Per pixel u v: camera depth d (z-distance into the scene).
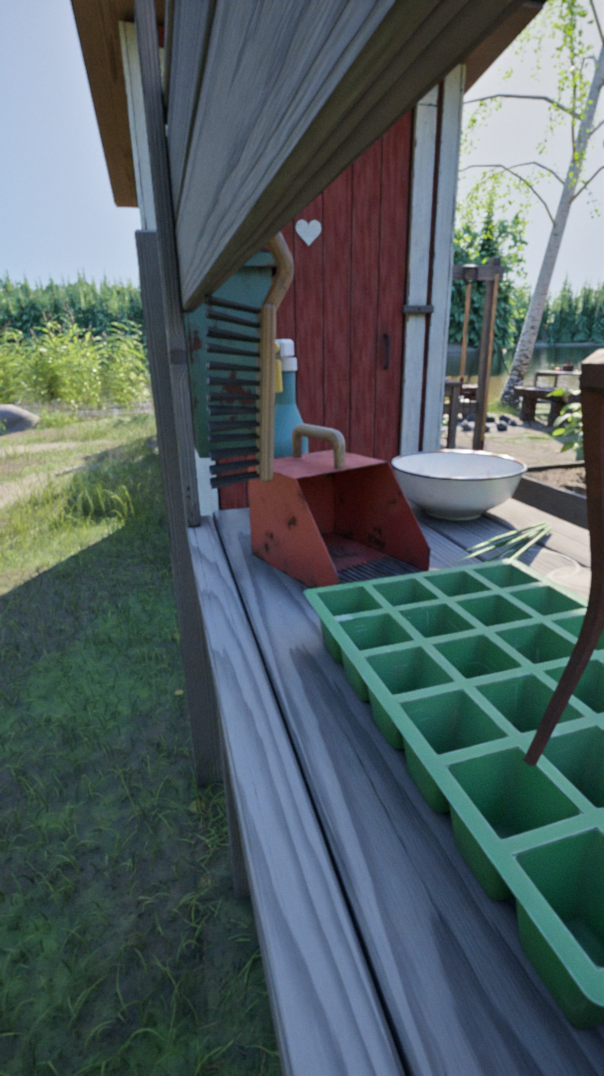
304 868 0.278
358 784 0.330
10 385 10.578
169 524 1.125
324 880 0.271
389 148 2.214
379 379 2.528
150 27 0.604
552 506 2.590
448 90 2.184
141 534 3.222
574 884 0.243
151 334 0.997
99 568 2.715
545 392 7.094
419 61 0.096
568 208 8.127
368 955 0.242
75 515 3.595
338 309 2.373
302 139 0.138
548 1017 0.214
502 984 0.226
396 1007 0.219
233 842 1.038
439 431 2.679
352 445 2.601
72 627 2.122
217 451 0.553
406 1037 0.210
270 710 0.399
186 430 0.759
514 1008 0.217
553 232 8.244
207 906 1.077
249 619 0.544
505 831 0.294
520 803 0.287
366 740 0.366
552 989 0.217
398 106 0.114
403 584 0.495
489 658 0.394
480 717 0.320
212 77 0.265
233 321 0.501
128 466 5.160
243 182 0.217
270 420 0.534
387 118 0.120
